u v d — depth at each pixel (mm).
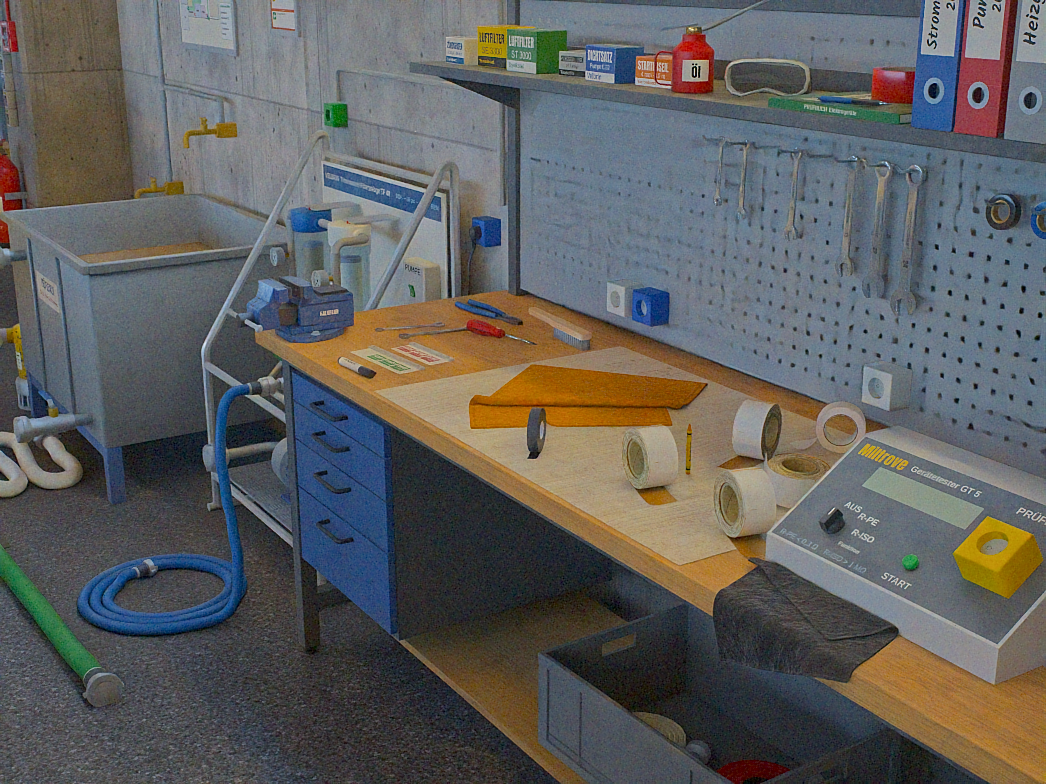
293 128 4846
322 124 4631
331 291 3240
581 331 3133
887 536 1897
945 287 2412
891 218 2545
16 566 3979
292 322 3214
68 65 6327
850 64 2515
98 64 6397
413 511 3026
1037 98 1826
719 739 2814
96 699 3340
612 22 3103
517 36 2971
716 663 2899
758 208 2792
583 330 3141
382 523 3018
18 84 6352
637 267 3178
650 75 2638
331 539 3186
